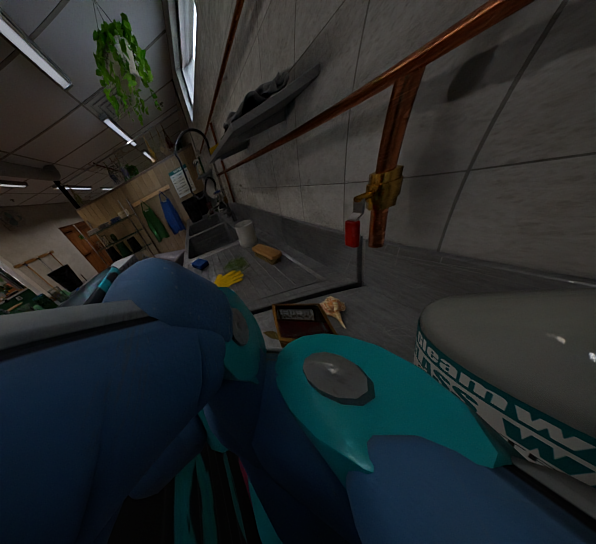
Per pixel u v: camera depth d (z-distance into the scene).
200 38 0.870
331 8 0.315
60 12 1.190
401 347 0.319
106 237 3.627
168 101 2.503
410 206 0.296
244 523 0.197
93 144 2.590
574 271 0.226
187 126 2.332
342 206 0.404
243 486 0.220
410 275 0.332
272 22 0.427
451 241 0.277
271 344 0.402
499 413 0.190
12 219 3.133
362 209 0.292
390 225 0.331
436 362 0.214
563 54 0.193
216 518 0.138
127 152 3.476
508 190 0.228
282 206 0.664
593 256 0.216
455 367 0.197
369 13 0.277
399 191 0.274
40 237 3.667
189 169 2.949
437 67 0.238
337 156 0.369
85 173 3.476
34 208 3.832
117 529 0.081
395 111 0.238
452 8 0.225
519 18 0.202
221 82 0.712
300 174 0.493
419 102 0.254
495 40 0.211
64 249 4.080
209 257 1.021
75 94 1.682
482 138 0.227
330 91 0.342
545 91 0.201
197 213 2.173
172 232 3.538
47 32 1.238
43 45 1.282
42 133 1.946
